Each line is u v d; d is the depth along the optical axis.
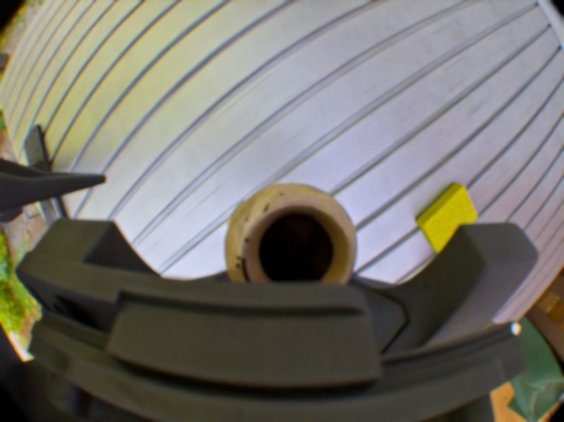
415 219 0.304
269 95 0.267
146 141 0.282
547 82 0.224
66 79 0.249
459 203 0.272
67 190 0.057
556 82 0.218
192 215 0.308
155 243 0.321
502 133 0.264
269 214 0.079
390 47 0.244
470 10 0.210
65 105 0.262
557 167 0.269
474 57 0.235
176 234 0.316
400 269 0.325
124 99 0.265
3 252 1.177
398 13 0.228
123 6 0.221
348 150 0.283
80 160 0.288
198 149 0.285
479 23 0.215
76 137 0.278
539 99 0.238
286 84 0.263
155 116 0.273
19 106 0.253
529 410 0.638
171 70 0.256
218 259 0.325
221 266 0.328
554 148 0.259
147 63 0.252
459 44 0.232
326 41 0.246
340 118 0.272
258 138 0.281
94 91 0.267
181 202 0.304
